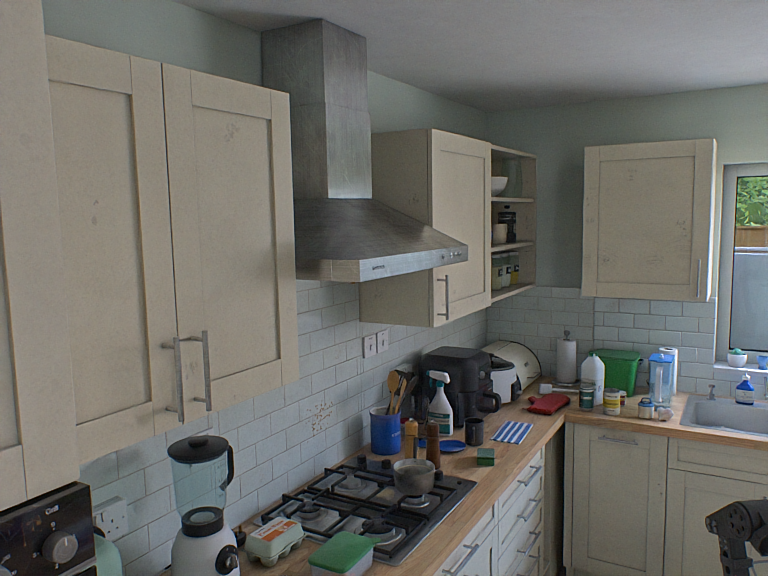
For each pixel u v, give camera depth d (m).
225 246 1.379
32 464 0.756
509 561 2.428
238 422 1.894
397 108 2.679
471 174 2.580
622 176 2.934
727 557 1.185
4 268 0.721
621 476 2.828
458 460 2.371
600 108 3.253
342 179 1.903
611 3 1.715
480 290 2.725
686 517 2.709
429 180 2.252
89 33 1.428
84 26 1.416
